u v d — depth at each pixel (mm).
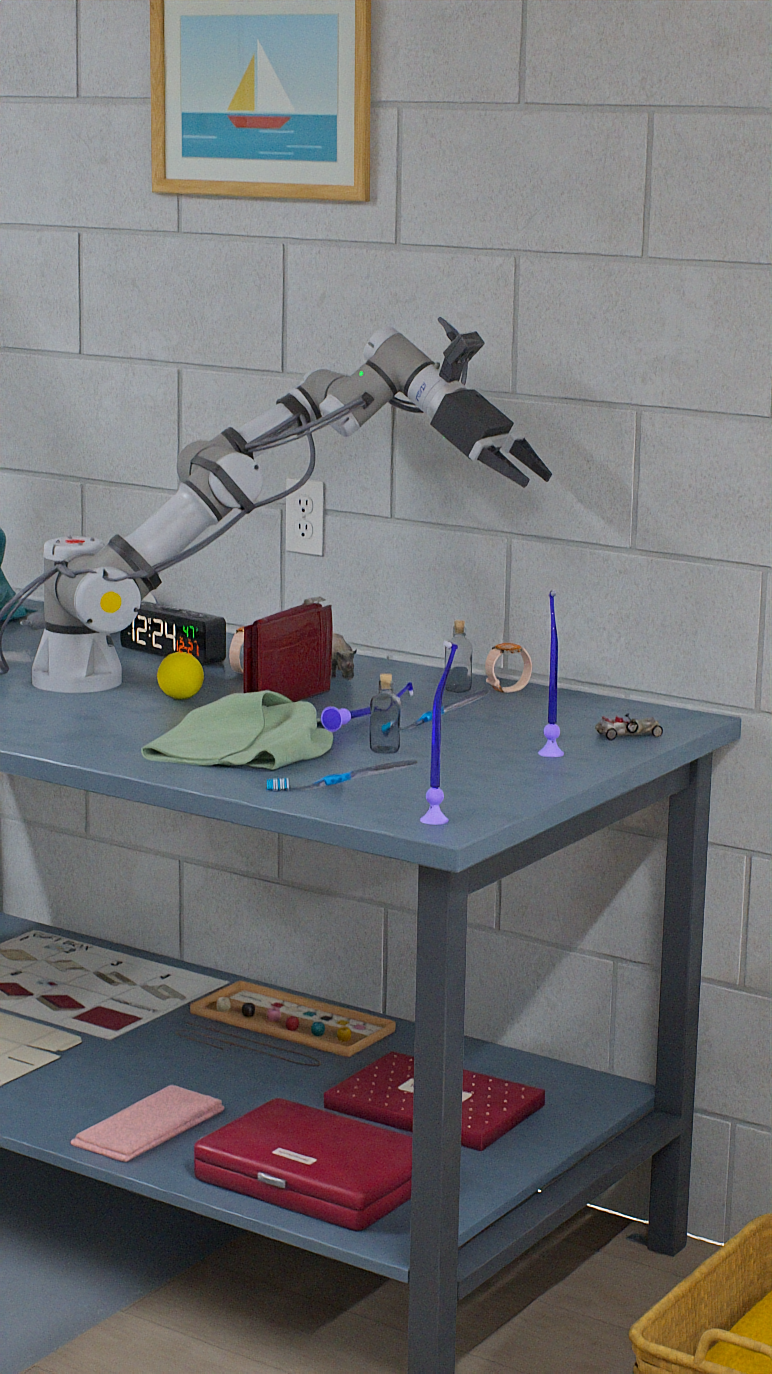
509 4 3267
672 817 3276
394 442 3514
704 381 3209
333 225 3498
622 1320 3229
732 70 3102
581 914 3481
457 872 2671
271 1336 3171
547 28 3241
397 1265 2871
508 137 3307
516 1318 3230
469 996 3623
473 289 3385
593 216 3256
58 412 3866
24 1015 3641
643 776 3033
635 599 3332
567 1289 3313
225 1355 3120
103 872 4001
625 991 3463
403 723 3203
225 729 3100
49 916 4092
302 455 3608
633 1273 3362
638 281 3236
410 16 3358
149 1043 3541
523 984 3562
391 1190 2997
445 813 2795
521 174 3306
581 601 3382
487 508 3440
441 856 2677
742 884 3321
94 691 3345
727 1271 3031
